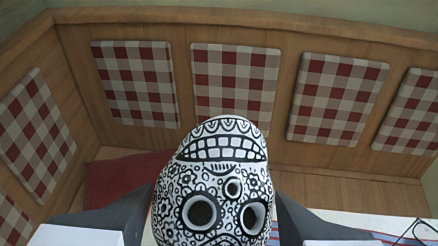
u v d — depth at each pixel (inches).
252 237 6.60
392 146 32.96
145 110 34.26
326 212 19.72
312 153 37.10
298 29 24.73
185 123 36.23
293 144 36.39
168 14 25.32
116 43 27.99
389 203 35.24
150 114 34.65
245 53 27.05
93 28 27.68
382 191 36.44
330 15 25.30
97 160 37.43
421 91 26.80
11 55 22.23
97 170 34.88
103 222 5.06
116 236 4.67
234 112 32.74
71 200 35.22
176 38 27.67
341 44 25.66
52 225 4.72
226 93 30.91
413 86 26.57
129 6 26.72
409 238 18.20
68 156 32.37
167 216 6.49
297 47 26.66
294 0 24.83
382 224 19.02
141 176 33.18
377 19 24.72
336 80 27.70
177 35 27.41
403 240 18.12
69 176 34.36
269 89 29.76
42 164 27.84
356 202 35.43
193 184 6.29
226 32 26.56
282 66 28.46
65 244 4.40
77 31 28.09
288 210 6.12
